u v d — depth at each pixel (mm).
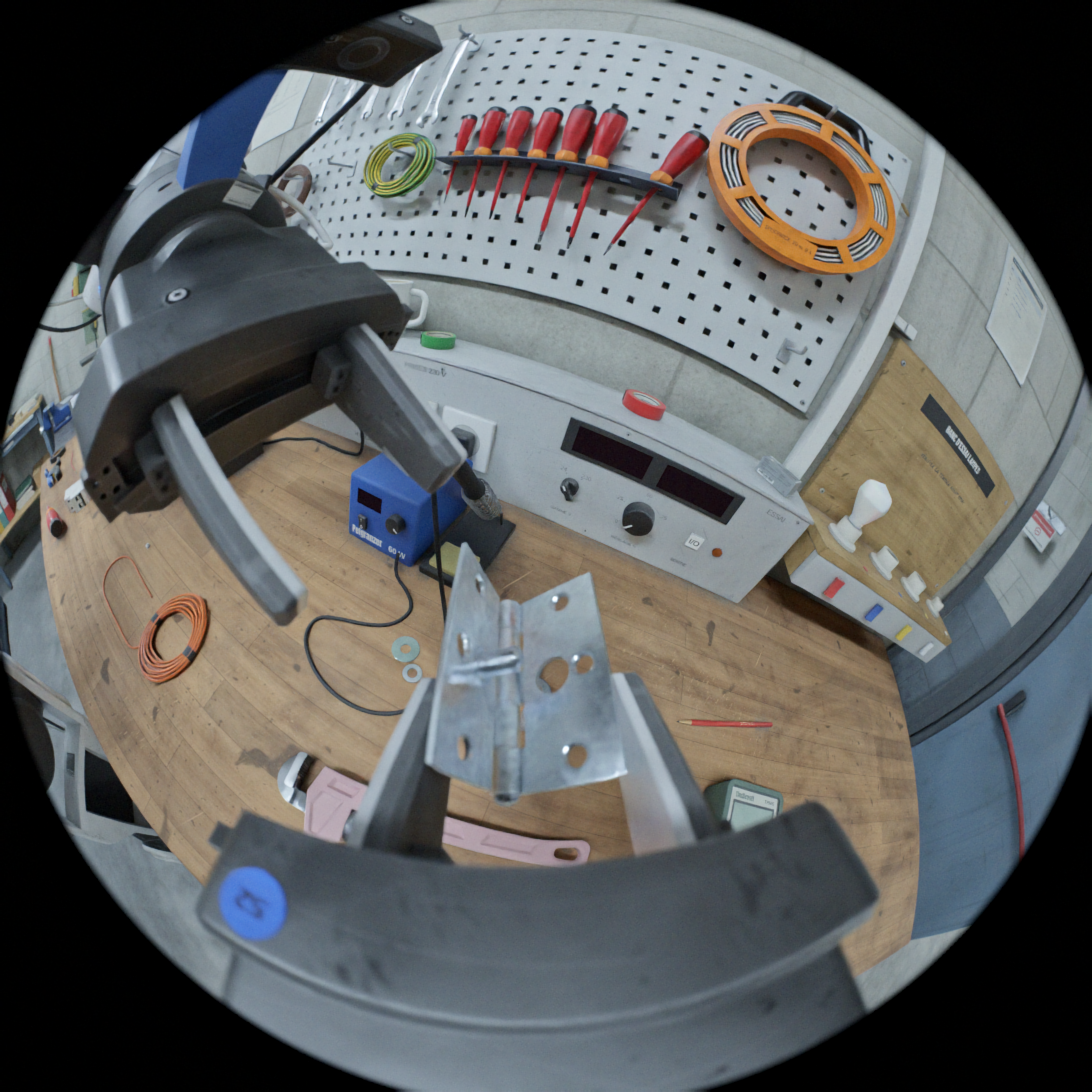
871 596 385
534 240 352
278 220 61
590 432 407
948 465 305
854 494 423
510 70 135
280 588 55
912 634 389
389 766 56
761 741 340
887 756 343
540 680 337
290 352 69
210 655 227
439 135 241
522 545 470
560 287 393
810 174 160
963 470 290
